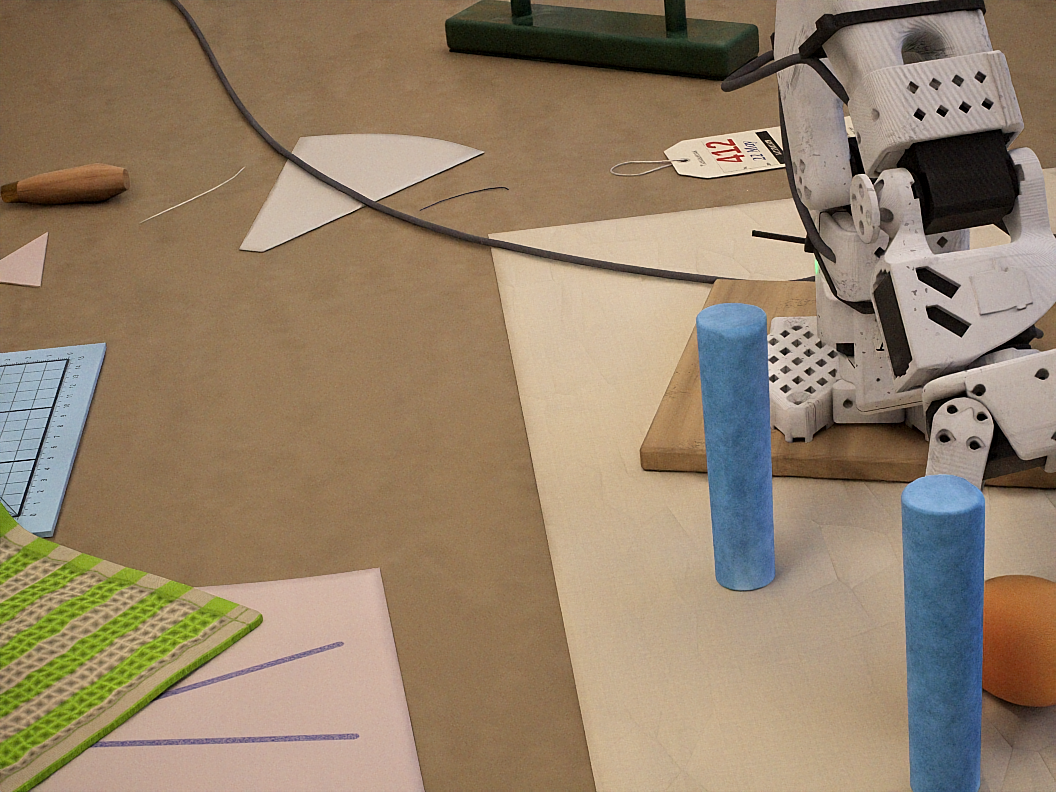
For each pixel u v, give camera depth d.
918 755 0.710
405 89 1.385
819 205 0.841
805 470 0.906
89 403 1.029
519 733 0.772
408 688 0.802
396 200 1.222
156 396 1.033
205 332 1.091
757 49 1.371
